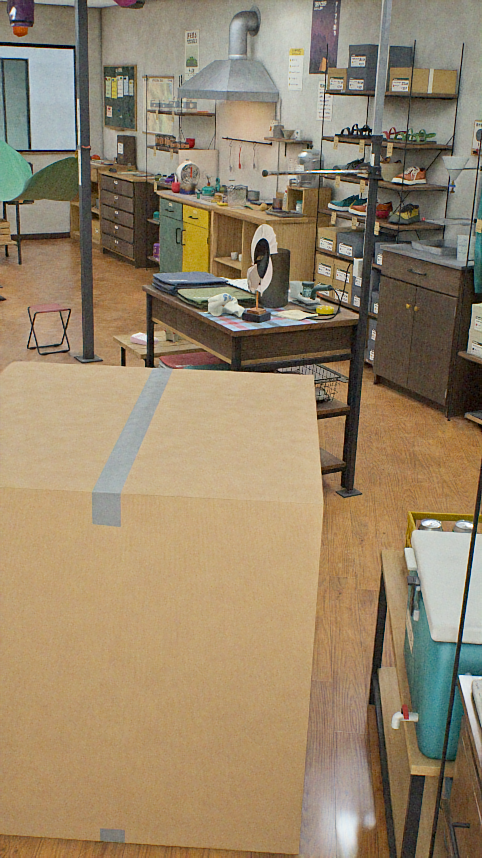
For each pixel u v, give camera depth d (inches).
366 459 182.20
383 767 92.42
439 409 211.53
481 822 56.45
